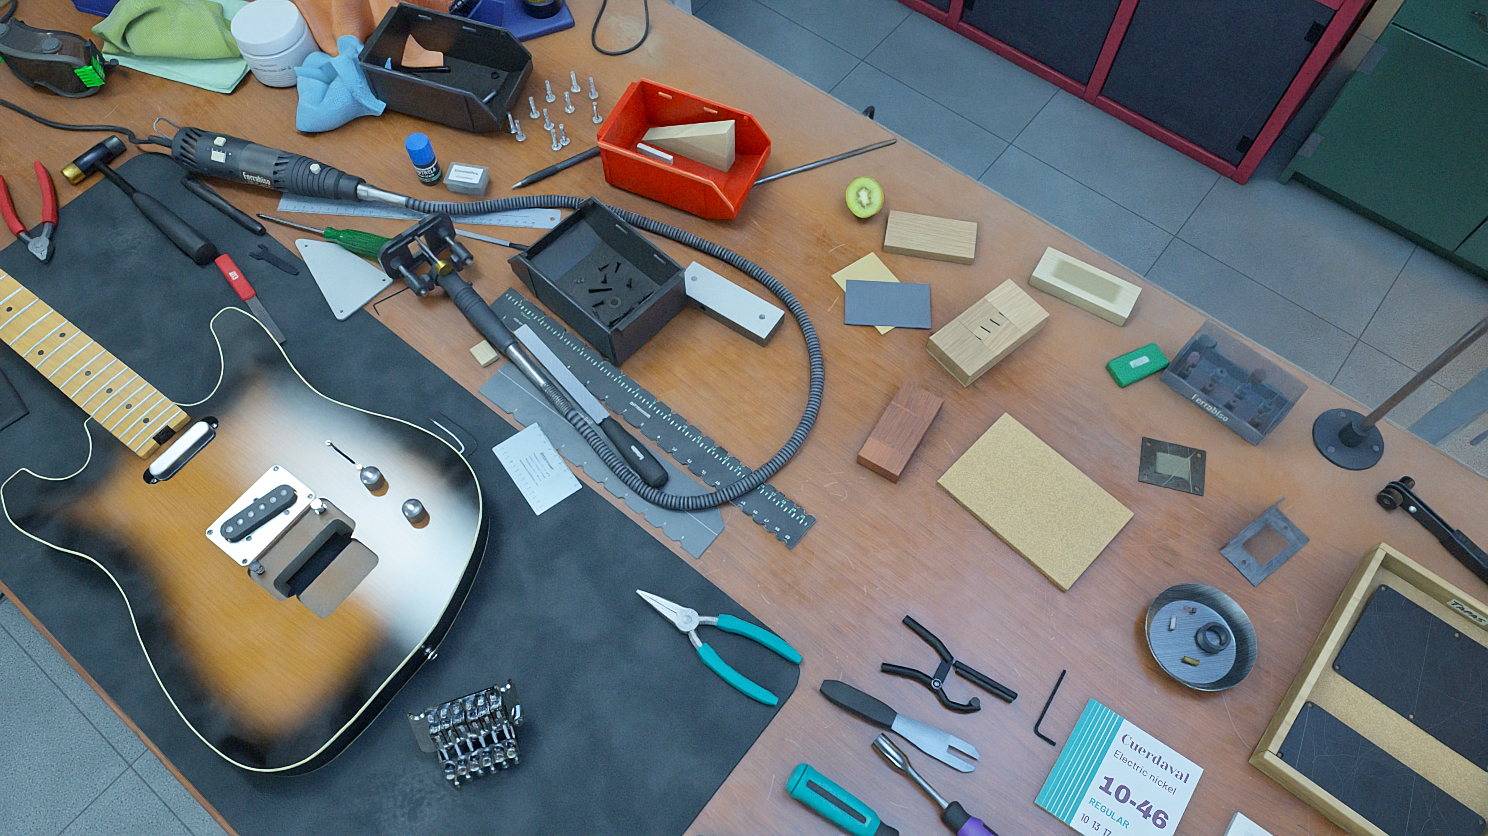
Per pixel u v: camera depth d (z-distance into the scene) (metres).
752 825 0.868
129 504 0.931
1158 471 1.016
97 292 1.117
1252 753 0.894
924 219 1.148
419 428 0.979
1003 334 1.065
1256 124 2.041
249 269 1.131
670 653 0.933
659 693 0.916
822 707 0.913
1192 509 1.001
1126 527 0.992
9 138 1.223
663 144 1.197
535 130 1.228
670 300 1.063
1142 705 0.914
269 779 0.883
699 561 0.977
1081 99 2.271
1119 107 2.220
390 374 1.069
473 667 0.927
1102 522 0.986
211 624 0.889
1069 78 2.259
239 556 0.914
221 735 0.851
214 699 0.862
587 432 1.026
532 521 0.993
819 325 1.100
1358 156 1.981
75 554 0.912
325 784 0.881
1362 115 1.917
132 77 1.269
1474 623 0.941
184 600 0.896
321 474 0.953
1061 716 0.909
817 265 1.136
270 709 0.862
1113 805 0.869
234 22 1.218
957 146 2.208
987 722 0.907
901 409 1.030
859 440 1.036
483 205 1.155
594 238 1.139
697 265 1.112
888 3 2.412
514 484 1.011
